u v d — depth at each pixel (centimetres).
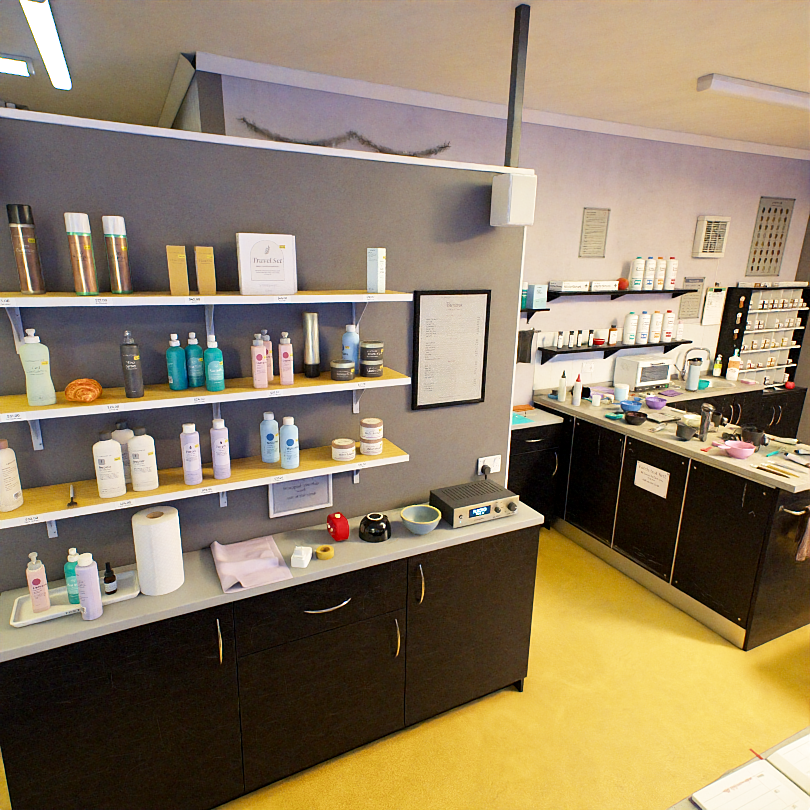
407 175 188.5
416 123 305.2
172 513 163.9
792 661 266.2
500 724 225.5
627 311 413.7
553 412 374.1
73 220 136.1
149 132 151.9
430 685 213.4
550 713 231.5
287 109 274.2
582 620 290.5
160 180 156.4
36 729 150.6
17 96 333.1
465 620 213.3
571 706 235.3
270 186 169.7
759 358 481.3
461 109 313.3
